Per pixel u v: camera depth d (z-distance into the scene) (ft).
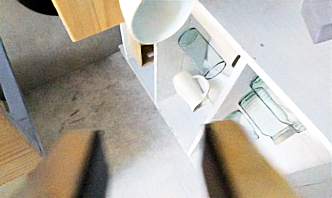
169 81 3.960
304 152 2.956
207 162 0.188
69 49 4.426
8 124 1.223
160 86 3.923
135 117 4.550
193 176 4.083
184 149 4.129
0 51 2.187
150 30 0.950
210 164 0.177
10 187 3.256
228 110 2.533
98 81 4.890
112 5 0.951
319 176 2.329
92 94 4.741
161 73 3.558
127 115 4.562
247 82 1.947
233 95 2.057
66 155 0.165
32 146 1.549
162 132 4.432
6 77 2.056
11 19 3.360
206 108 4.497
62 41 4.182
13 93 1.988
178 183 4.017
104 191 0.193
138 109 4.632
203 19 2.318
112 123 4.471
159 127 4.476
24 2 2.356
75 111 4.552
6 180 1.689
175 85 3.902
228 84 1.807
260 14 1.598
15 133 1.292
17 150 1.442
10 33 3.523
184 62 3.688
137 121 4.513
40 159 1.718
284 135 2.121
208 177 0.187
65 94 4.714
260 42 1.480
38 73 4.485
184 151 4.281
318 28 0.746
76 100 4.663
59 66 4.642
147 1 0.970
